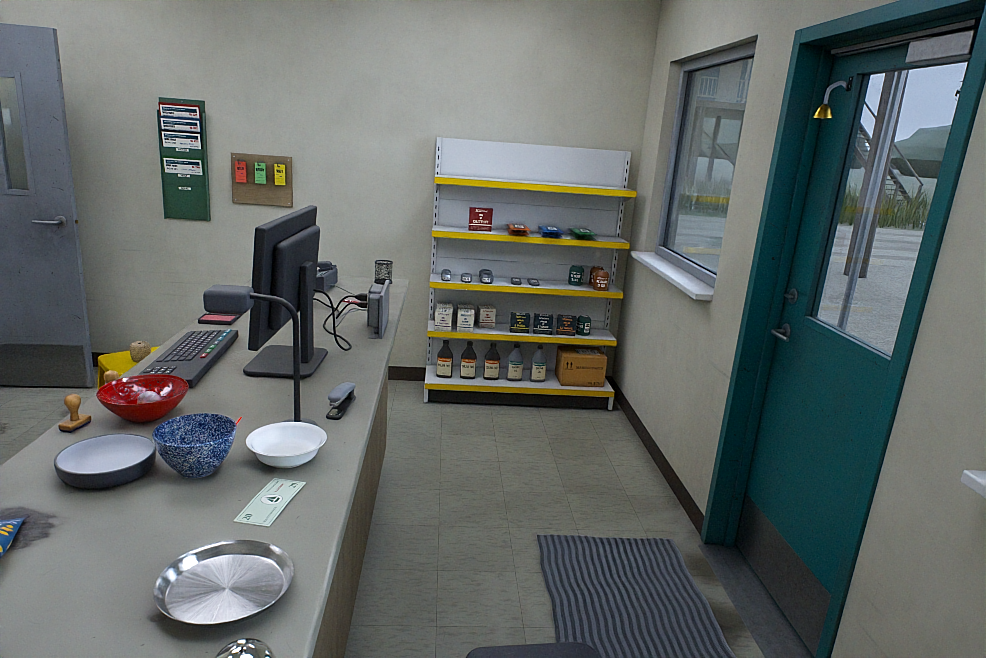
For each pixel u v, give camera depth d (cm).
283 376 180.5
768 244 250.5
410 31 386.7
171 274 418.2
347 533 192.1
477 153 404.2
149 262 415.1
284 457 130.8
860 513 184.6
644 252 396.8
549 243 397.8
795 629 236.9
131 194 402.6
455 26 387.5
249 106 392.6
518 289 404.8
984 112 150.3
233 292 138.9
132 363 267.0
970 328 151.2
